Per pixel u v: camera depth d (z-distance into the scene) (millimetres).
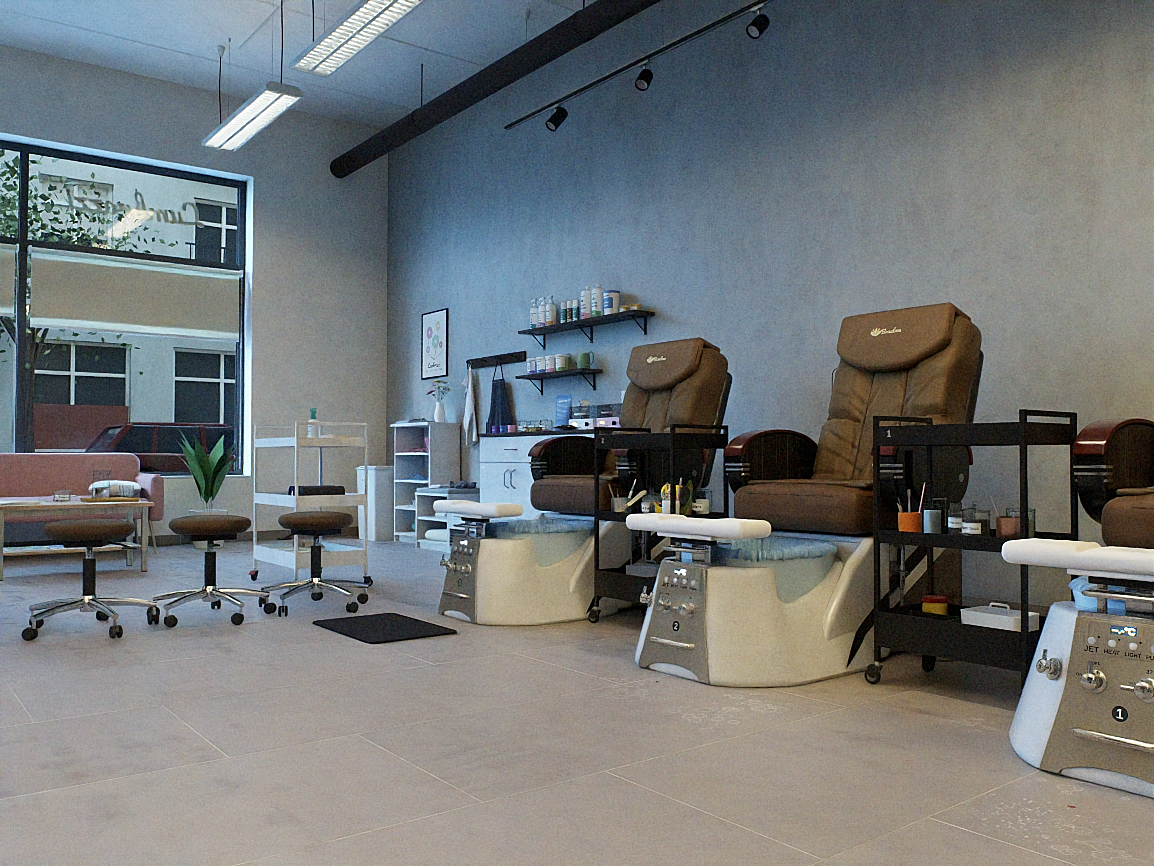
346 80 7932
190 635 3861
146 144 7815
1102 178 3929
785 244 5267
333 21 6870
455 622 4186
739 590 3069
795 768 2209
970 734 2475
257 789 2064
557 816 1914
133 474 7533
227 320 8368
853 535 3452
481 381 7756
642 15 6244
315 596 4804
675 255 5965
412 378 8697
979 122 4366
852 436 3968
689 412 4795
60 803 1970
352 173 8933
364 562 5339
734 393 5554
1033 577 4139
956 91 4459
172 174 8121
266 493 5458
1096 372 3941
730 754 2316
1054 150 4090
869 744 2393
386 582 5533
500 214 7567
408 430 8379
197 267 8180
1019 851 1732
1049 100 4109
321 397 8709
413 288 8707
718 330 5663
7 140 7355
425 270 8532
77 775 2146
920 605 3195
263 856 1715
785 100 5279
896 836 1806
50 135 7380
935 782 2108
